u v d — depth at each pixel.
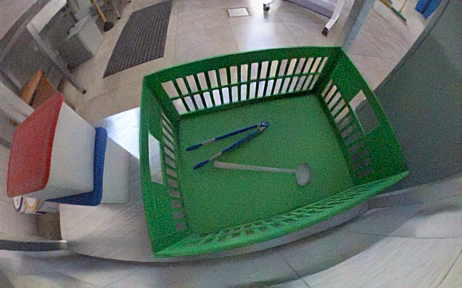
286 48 0.348
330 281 0.178
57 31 0.774
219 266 0.374
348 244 0.292
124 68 0.930
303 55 0.377
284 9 1.182
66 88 0.927
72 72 0.997
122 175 0.421
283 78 0.453
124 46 1.031
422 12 0.734
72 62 0.951
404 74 0.294
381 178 0.325
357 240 0.291
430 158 0.254
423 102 0.256
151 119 0.328
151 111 0.334
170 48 0.981
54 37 0.760
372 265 0.165
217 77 0.397
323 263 0.251
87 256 0.397
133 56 0.971
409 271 0.097
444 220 0.128
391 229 0.249
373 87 0.875
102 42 1.115
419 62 0.231
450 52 0.127
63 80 0.974
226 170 0.466
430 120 0.243
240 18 1.102
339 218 0.417
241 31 1.032
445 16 0.091
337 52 0.377
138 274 0.312
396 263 0.132
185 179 0.457
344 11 1.279
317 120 0.520
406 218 0.252
